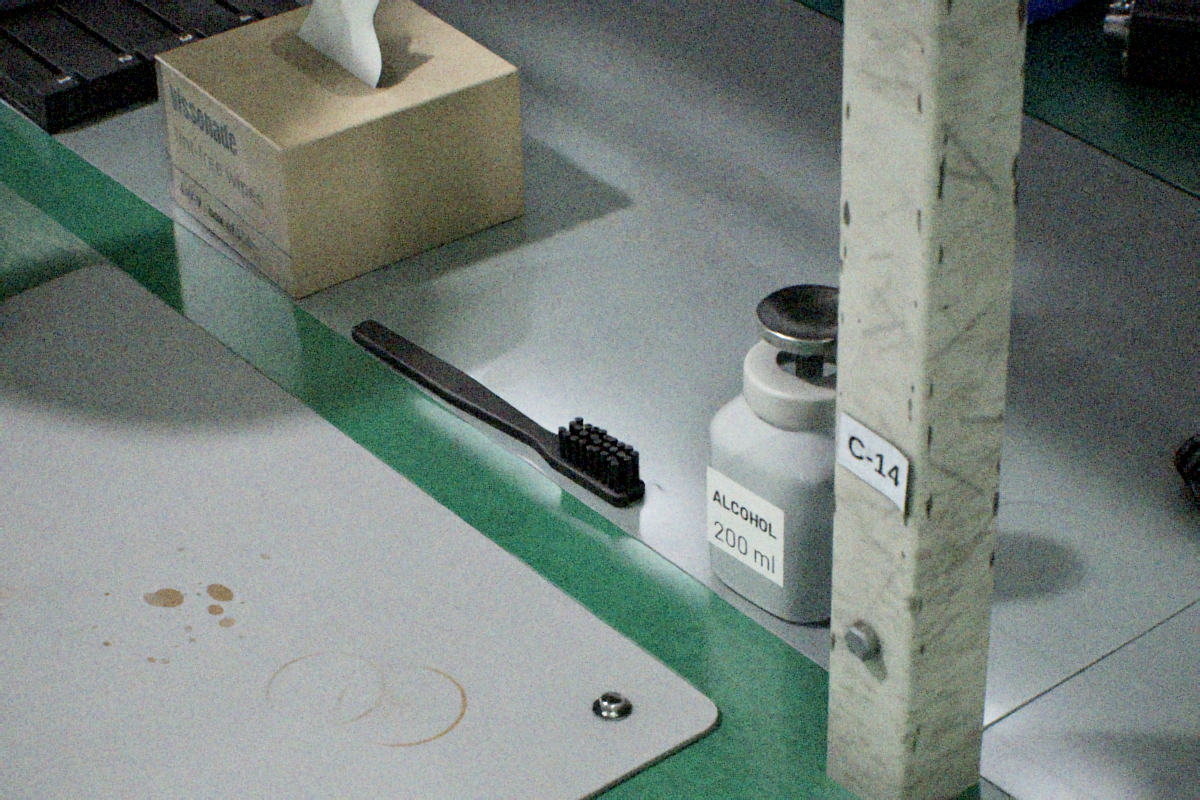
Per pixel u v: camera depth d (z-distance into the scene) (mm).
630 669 1069
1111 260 1295
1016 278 1285
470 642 1085
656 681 1064
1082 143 1381
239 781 1026
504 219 1332
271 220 1275
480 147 1303
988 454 933
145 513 1155
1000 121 859
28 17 1487
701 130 1399
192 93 1296
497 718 1049
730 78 1441
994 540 957
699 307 1272
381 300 1284
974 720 999
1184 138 1381
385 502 1156
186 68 1305
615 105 1421
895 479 922
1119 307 1264
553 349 1248
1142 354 1234
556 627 1090
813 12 1497
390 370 1237
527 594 1107
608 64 1456
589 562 1126
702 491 1163
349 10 1284
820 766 1028
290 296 1289
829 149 1381
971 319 894
